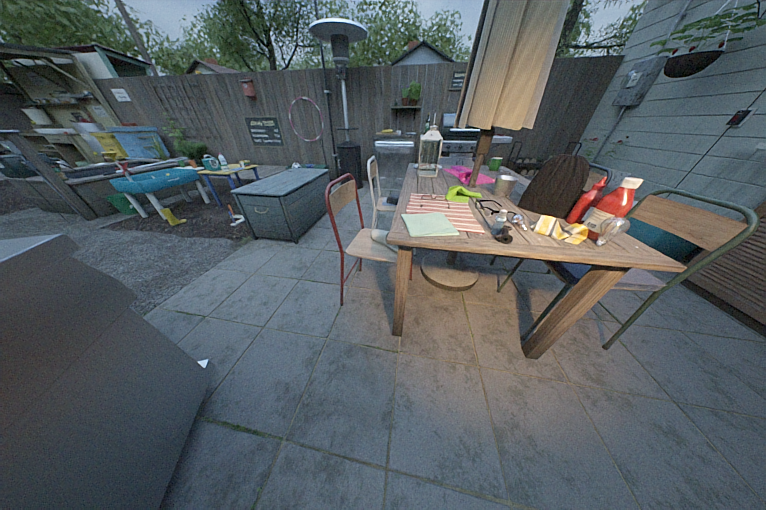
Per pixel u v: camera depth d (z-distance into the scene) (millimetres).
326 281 1553
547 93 2873
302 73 3265
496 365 1019
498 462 730
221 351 1082
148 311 1306
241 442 776
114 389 522
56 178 2238
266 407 870
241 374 984
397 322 1072
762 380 958
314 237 2138
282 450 757
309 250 1926
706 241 749
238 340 1136
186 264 1740
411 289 1478
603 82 2709
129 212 2637
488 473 707
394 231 727
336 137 3748
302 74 3273
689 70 1676
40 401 398
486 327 1206
